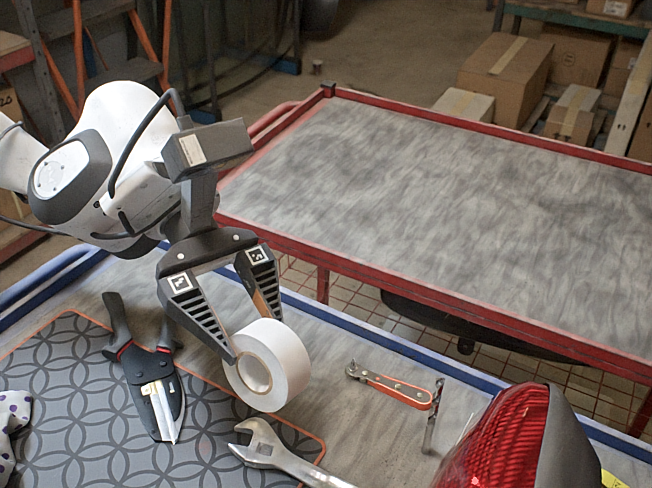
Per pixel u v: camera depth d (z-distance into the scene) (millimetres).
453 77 3883
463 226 1096
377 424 774
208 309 593
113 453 732
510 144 1325
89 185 647
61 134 2408
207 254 619
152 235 662
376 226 1091
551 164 1265
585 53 3378
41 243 2538
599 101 3381
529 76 2910
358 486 709
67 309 914
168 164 543
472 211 1132
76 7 2121
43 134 3068
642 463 741
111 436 749
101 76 2606
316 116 1408
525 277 994
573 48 3399
